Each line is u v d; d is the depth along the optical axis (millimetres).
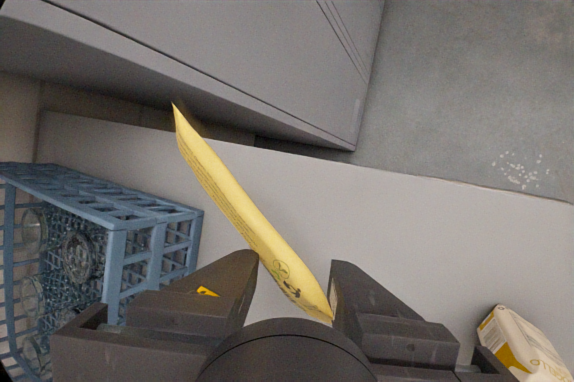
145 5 265
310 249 322
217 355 75
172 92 418
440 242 268
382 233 289
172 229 402
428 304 273
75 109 614
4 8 167
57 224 523
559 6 905
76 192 371
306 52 585
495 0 985
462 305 261
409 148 1114
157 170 420
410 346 95
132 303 94
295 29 526
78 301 502
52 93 568
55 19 203
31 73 468
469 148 1031
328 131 809
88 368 83
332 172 310
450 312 266
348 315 116
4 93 493
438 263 269
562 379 157
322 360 66
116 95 616
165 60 296
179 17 301
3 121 502
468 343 260
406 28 1109
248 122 696
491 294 252
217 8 346
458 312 263
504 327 210
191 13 313
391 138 1141
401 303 132
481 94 1012
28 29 202
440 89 1065
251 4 401
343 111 901
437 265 269
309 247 323
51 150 537
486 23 1000
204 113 670
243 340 75
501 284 249
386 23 1139
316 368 63
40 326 555
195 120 934
